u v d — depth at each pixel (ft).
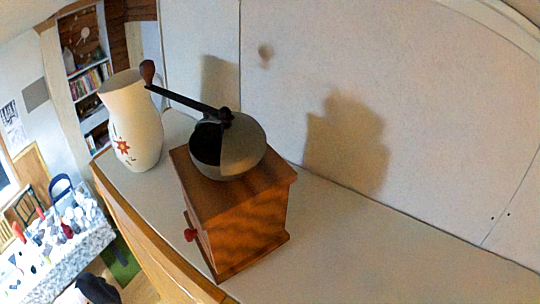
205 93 1.795
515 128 0.734
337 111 1.293
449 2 0.707
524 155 0.736
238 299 0.910
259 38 1.334
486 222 1.010
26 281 3.365
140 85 1.173
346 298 0.931
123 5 7.895
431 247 1.119
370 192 1.409
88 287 3.928
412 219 1.282
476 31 0.702
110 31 7.838
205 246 0.934
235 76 1.561
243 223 0.885
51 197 5.885
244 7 1.281
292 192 1.418
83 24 6.485
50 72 5.235
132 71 1.328
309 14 1.117
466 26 0.724
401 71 1.004
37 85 5.503
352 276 1.015
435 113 0.989
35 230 4.723
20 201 5.456
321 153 1.480
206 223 0.724
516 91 0.670
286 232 1.156
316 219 1.273
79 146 7.276
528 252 0.840
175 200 1.292
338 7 1.024
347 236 1.193
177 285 1.288
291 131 1.527
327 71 1.217
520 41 0.552
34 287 3.467
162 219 1.179
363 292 0.950
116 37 8.237
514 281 0.821
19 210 5.397
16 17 0.846
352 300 0.923
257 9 1.248
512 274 0.864
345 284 0.985
